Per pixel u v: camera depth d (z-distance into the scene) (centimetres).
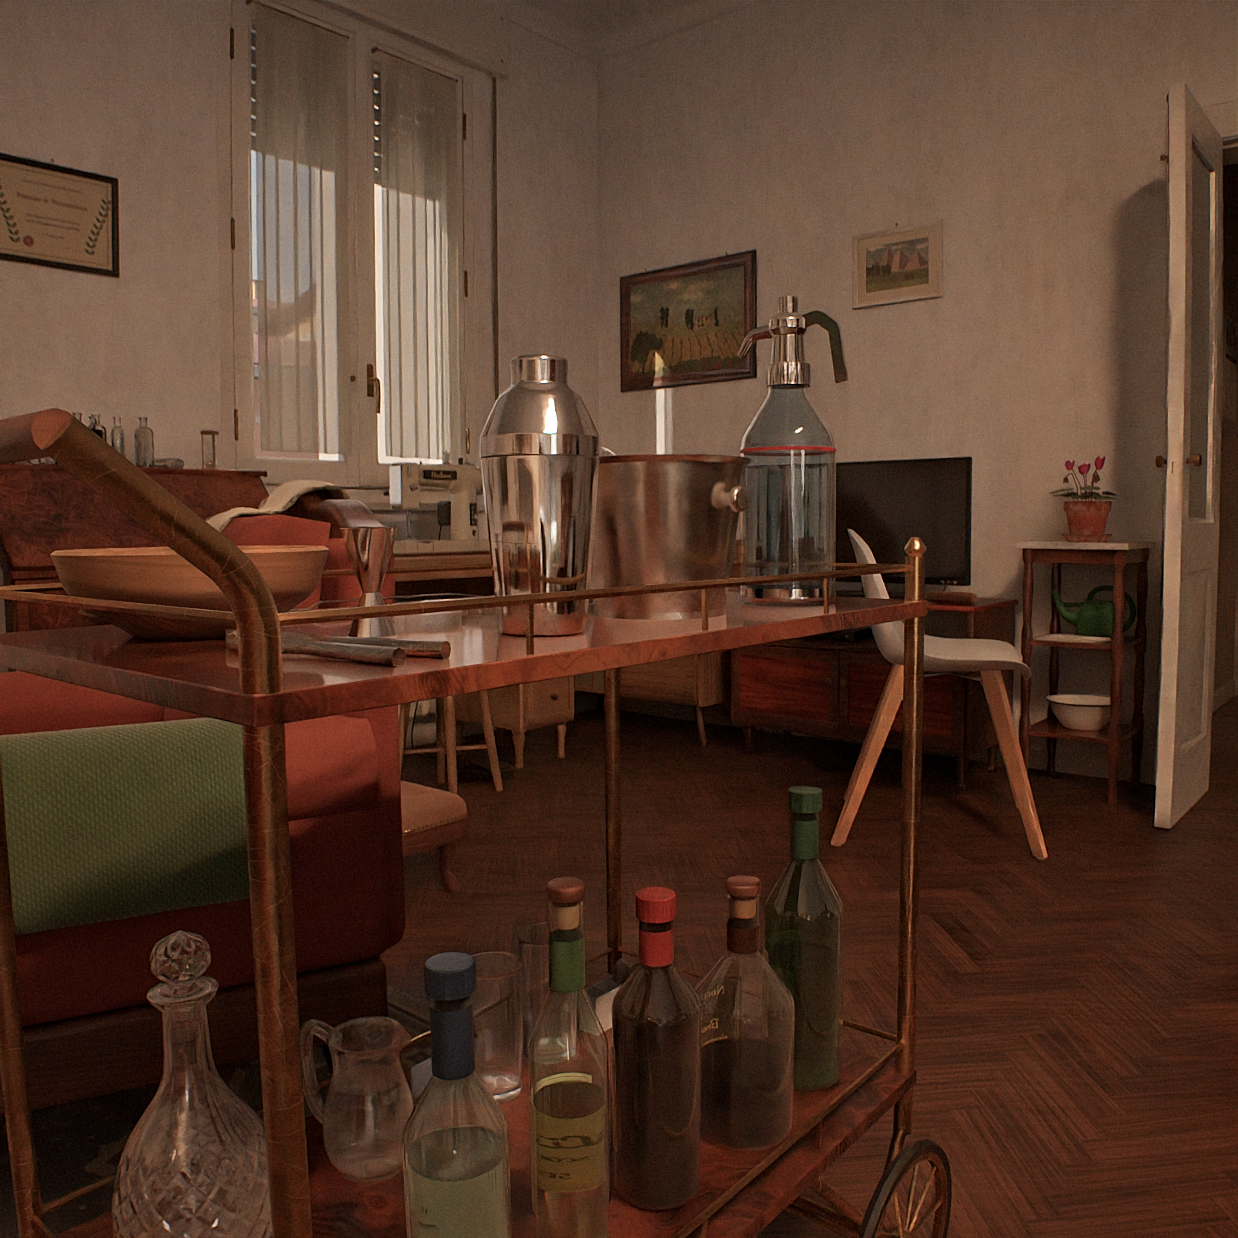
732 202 421.1
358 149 366.1
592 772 356.5
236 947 125.5
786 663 362.3
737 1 412.0
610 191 461.8
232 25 327.2
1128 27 320.4
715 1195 88.1
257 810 48.7
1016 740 263.3
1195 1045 163.2
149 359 313.3
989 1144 138.2
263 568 70.2
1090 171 331.7
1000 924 216.8
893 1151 107.4
